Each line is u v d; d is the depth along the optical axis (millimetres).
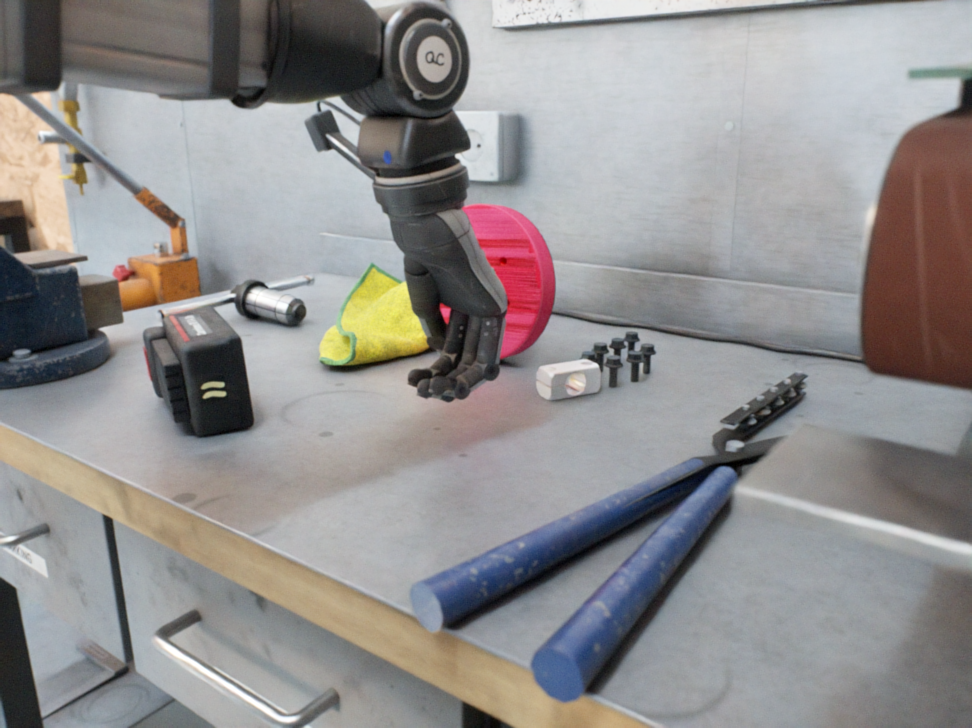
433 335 643
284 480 559
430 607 393
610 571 446
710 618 404
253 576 496
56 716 1300
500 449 608
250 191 1379
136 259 1424
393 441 624
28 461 659
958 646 381
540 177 1031
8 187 1900
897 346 277
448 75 507
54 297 792
